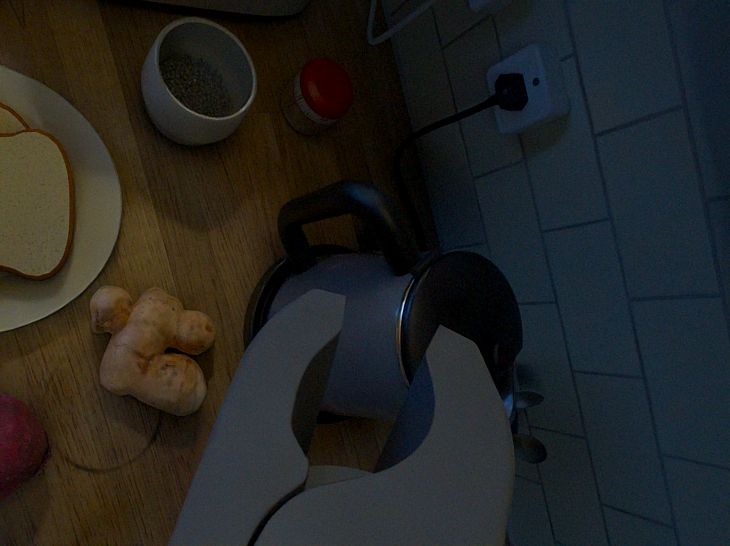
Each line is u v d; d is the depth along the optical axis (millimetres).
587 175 434
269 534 91
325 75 459
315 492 100
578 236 456
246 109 396
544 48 414
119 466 387
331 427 501
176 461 412
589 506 522
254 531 91
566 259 472
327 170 524
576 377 496
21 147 338
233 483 97
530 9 439
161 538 400
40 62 379
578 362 490
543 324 514
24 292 349
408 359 291
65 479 366
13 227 333
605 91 403
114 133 405
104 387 386
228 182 460
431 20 537
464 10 498
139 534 391
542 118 422
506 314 339
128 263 404
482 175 533
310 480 115
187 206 436
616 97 397
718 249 363
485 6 444
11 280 350
